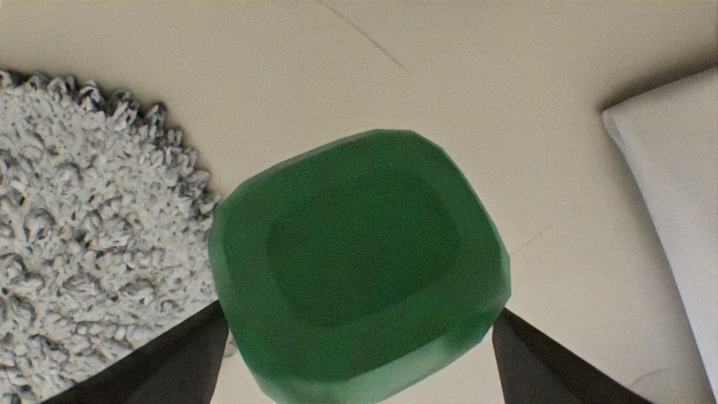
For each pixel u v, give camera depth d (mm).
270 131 248
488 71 249
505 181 257
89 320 243
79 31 238
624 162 258
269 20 241
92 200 236
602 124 255
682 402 277
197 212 248
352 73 246
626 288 267
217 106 246
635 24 249
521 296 265
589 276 265
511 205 258
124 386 84
